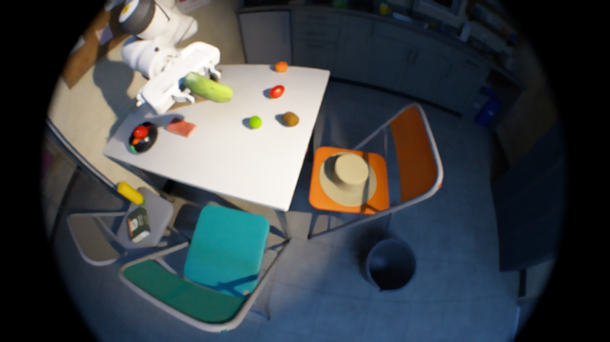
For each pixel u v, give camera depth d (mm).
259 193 561
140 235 726
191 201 1337
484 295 894
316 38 1606
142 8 178
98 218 618
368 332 897
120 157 643
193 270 702
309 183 1419
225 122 713
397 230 1233
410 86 1779
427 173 585
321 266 1128
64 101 335
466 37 1248
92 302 749
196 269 706
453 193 1367
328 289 1053
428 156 604
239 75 898
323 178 929
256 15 1445
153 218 811
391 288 830
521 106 1143
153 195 875
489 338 666
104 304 787
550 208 555
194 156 631
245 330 906
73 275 809
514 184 1028
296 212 1308
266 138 666
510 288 853
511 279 895
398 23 1211
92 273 903
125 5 153
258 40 1709
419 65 1530
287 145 650
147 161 626
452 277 1023
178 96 308
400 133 777
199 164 614
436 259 1106
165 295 388
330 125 1715
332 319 955
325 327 929
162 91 289
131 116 795
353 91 1999
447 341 770
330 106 1852
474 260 1061
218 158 625
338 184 881
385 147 971
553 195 539
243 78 879
